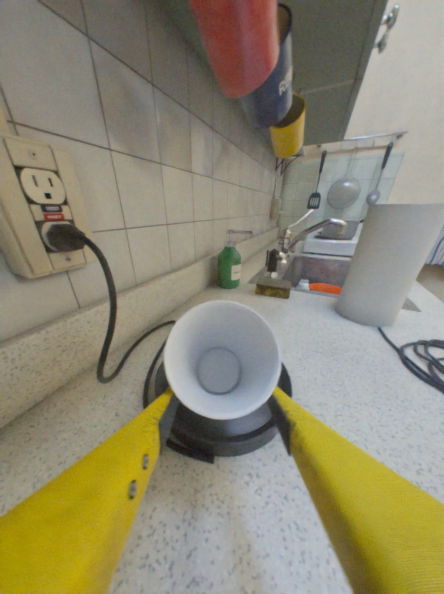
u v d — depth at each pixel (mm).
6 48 174
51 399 245
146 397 240
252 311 126
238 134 614
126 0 252
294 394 251
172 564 131
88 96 237
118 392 254
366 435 205
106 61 246
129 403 239
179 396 102
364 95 1044
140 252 358
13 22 175
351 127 1113
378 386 262
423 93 954
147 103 309
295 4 293
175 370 119
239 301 502
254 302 497
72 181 201
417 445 196
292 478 173
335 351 326
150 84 307
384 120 1046
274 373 109
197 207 494
